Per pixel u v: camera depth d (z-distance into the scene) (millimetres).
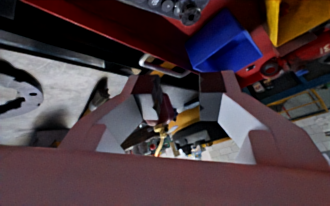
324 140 3433
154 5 184
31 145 493
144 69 1001
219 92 55
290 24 286
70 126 503
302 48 373
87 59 1122
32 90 254
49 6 140
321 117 3485
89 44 735
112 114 57
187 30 265
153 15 216
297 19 281
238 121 51
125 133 67
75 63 249
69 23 681
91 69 271
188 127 1571
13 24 559
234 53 358
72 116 434
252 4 256
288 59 388
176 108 711
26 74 236
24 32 580
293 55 382
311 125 3579
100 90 325
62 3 153
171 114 375
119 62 894
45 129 461
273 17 220
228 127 59
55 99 325
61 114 400
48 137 469
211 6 233
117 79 327
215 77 62
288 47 386
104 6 184
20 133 432
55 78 264
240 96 51
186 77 770
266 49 436
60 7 148
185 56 340
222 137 1593
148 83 66
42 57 216
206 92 56
